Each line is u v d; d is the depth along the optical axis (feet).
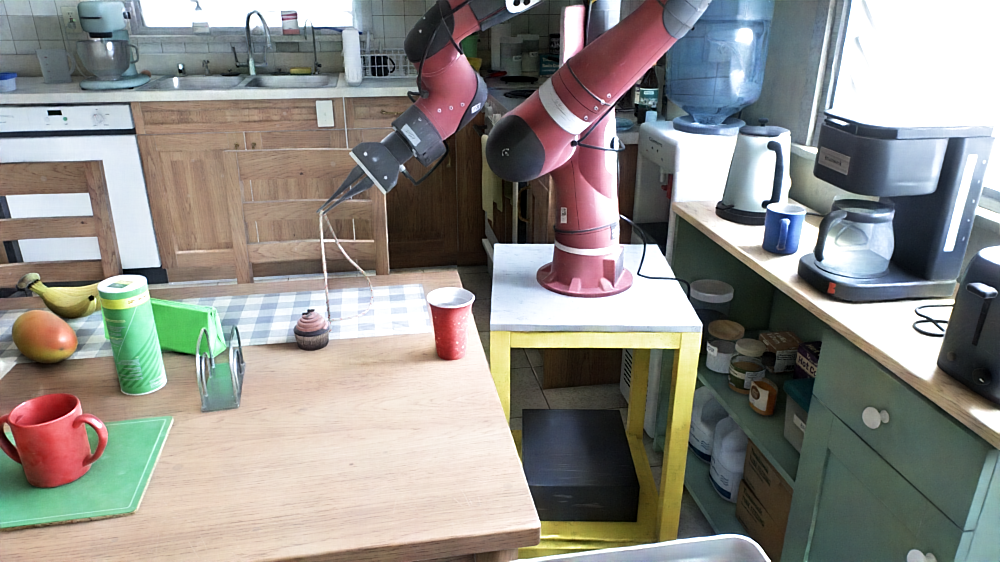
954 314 3.544
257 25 11.732
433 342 4.310
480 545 2.842
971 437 3.302
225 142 10.617
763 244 5.304
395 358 4.127
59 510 2.921
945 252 4.347
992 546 3.450
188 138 10.511
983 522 3.377
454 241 11.801
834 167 4.340
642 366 6.192
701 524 6.444
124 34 10.657
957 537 3.425
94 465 3.189
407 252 11.736
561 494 5.321
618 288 4.970
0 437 3.070
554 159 4.342
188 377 3.931
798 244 5.223
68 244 10.811
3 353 4.179
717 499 6.454
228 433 3.445
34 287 4.622
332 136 10.841
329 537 2.803
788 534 4.885
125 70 10.372
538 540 2.888
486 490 3.060
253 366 4.042
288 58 12.076
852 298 4.407
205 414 3.596
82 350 4.212
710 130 6.562
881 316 4.268
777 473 5.559
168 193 10.780
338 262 11.825
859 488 4.152
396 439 3.399
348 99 10.679
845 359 4.154
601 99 3.951
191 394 3.770
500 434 3.437
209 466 3.213
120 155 10.462
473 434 3.437
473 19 3.841
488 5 3.807
